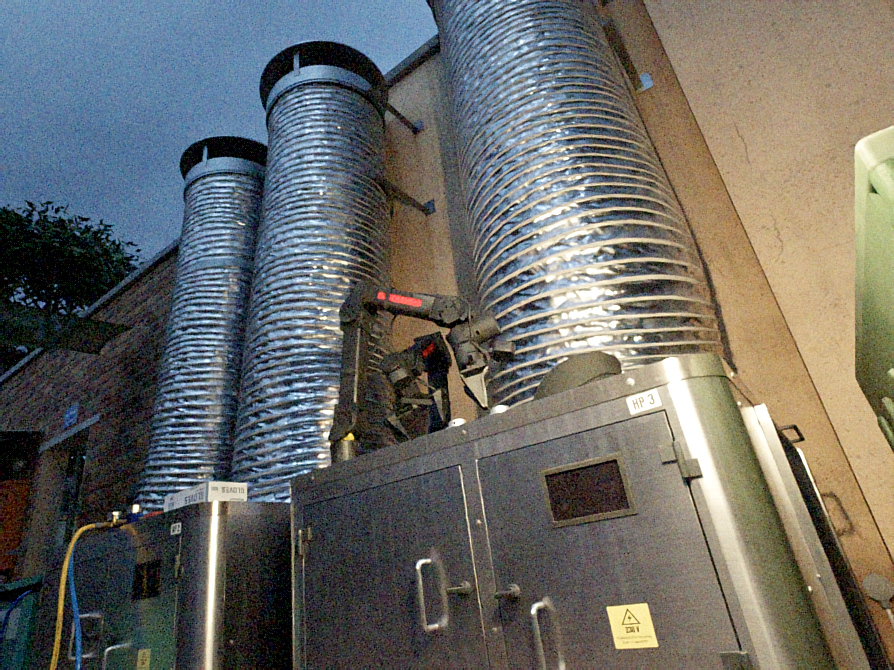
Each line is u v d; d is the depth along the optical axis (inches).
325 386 81.14
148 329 189.07
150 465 104.10
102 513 173.06
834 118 65.89
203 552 50.49
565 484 33.71
